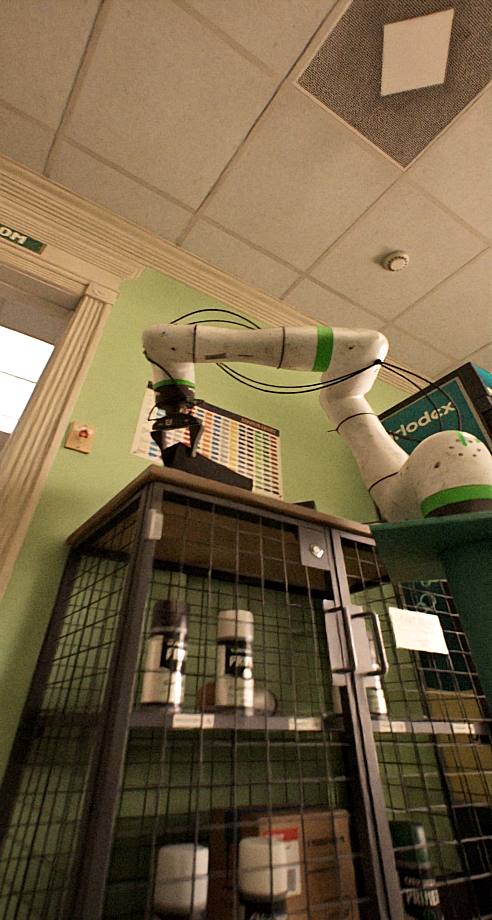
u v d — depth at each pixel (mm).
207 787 976
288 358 1006
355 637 831
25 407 1404
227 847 800
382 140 1779
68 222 1980
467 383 1800
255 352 1010
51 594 1044
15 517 1088
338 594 878
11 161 1857
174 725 615
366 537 1050
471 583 628
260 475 1675
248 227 2094
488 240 2129
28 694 887
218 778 998
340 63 1637
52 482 1215
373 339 988
